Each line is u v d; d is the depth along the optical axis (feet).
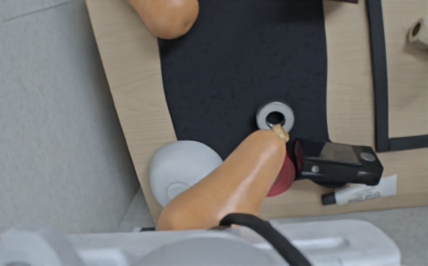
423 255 1.497
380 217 1.784
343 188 1.740
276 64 1.475
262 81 1.526
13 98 1.283
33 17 1.384
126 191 2.308
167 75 1.563
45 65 1.497
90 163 1.887
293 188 1.816
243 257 0.354
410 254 1.524
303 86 1.513
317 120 1.593
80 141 1.797
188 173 1.631
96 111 1.978
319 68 1.456
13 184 1.275
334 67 1.445
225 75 1.533
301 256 0.424
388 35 1.321
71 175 1.697
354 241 0.558
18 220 1.288
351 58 1.409
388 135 1.550
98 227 1.918
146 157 1.822
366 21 1.306
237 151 0.820
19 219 1.295
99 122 2.008
